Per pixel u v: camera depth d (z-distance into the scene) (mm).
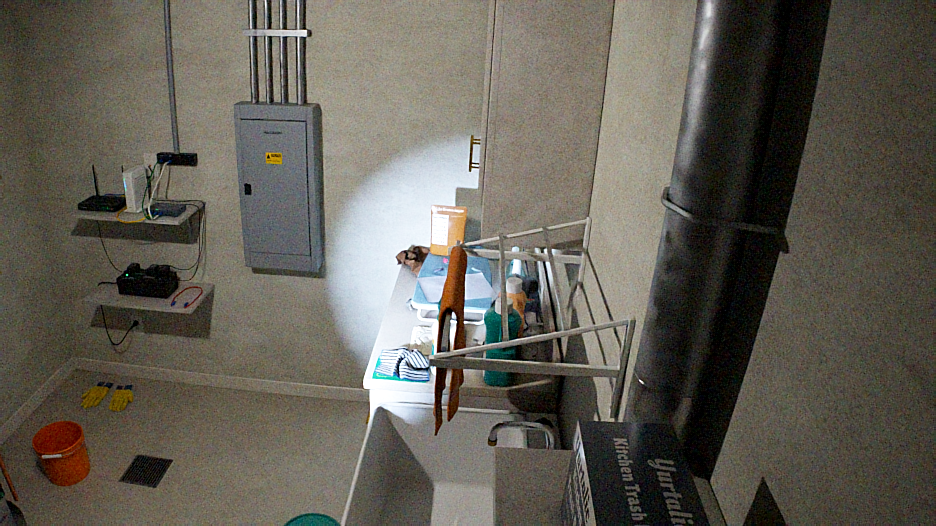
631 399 780
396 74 2680
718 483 716
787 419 568
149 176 2902
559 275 2295
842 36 498
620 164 1400
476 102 2718
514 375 2089
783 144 617
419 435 2032
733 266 666
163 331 3257
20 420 2859
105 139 2831
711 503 705
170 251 3061
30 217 2927
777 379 598
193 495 2604
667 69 1057
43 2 2562
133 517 2431
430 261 2669
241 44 2642
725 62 581
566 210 1762
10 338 2801
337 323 3188
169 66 2655
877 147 448
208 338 3260
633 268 1228
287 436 3049
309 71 2684
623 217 1342
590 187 1732
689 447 779
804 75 572
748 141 604
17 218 2820
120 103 2758
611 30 1566
